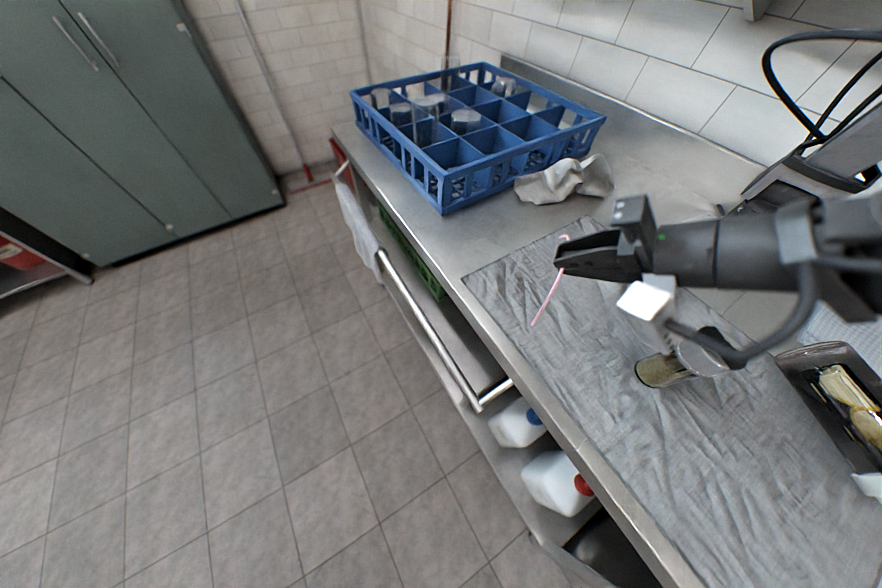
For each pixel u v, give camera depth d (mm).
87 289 1523
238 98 1675
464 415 1008
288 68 1696
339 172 794
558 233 519
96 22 919
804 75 405
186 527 911
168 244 1703
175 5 1036
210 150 1407
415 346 1315
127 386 1199
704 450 305
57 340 1331
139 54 1034
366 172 645
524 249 495
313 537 902
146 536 893
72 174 1178
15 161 1049
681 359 287
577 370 363
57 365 1253
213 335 1352
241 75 1601
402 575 846
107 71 1019
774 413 325
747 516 267
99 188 1269
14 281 1366
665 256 201
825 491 276
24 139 1021
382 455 1048
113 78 1042
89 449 1046
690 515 270
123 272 1597
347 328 1373
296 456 1045
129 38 990
